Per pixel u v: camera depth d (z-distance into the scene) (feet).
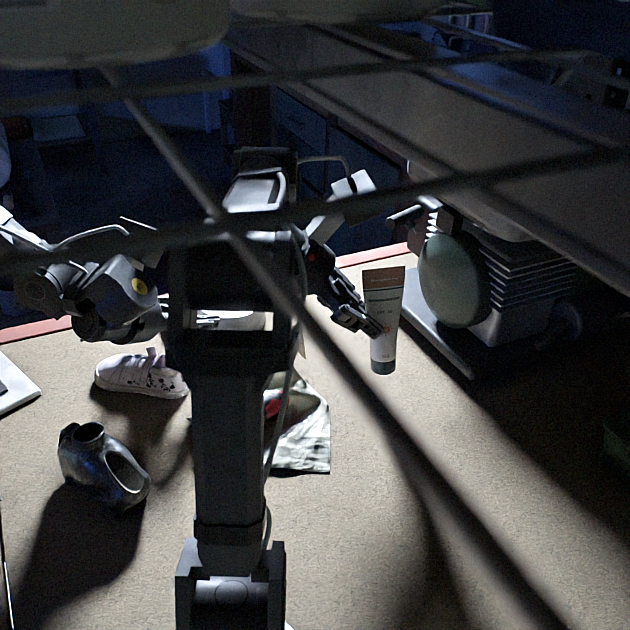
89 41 0.710
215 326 3.047
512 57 0.861
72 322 2.577
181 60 14.590
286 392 1.564
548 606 0.204
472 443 2.758
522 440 2.780
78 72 13.599
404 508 2.462
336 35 1.081
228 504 1.434
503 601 2.142
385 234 7.549
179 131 15.488
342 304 2.555
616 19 1.222
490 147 0.769
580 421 2.886
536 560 2.278
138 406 2.913
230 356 1.319
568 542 2.343
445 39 8.723
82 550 2.279
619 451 2.529
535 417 2.903
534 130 0.696
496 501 2.499
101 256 0.381
